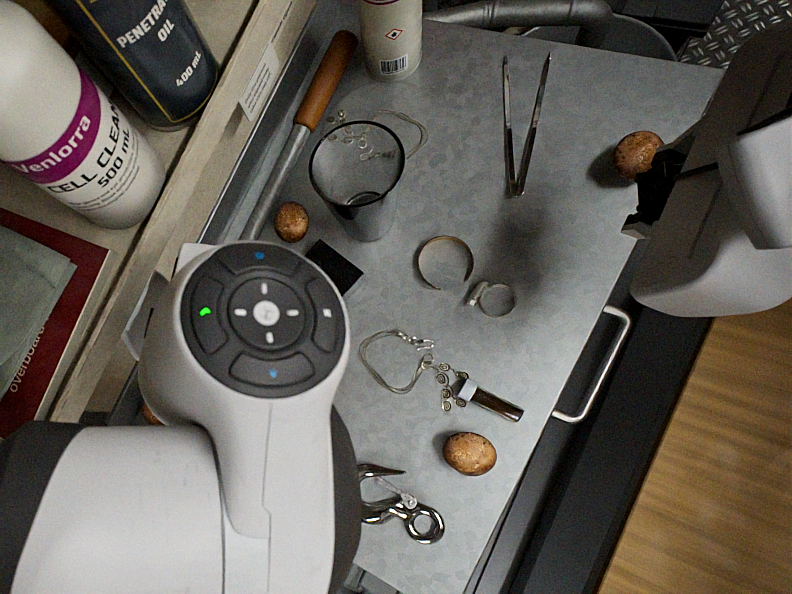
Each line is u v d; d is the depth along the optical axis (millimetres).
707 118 407
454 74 666
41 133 280
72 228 414
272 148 734
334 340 225
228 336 218
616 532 576
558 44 630
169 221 386
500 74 647
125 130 334
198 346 218
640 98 591
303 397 218
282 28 638
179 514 232
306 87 733
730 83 400
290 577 235
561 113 615
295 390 217
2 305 400
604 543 594
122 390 679
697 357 564
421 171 658
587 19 734
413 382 618
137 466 243
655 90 587
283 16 628
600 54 613
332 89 695
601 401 1085
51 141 287
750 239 308
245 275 230
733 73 401
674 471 553
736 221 342
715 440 546
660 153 450
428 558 580
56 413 370
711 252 349
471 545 569
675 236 391
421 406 610
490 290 607
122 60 322
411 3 575
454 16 773
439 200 645
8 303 398
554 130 615
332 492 248
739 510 531
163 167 387
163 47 323
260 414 218
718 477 541
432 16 775
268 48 557
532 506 1168
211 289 225
